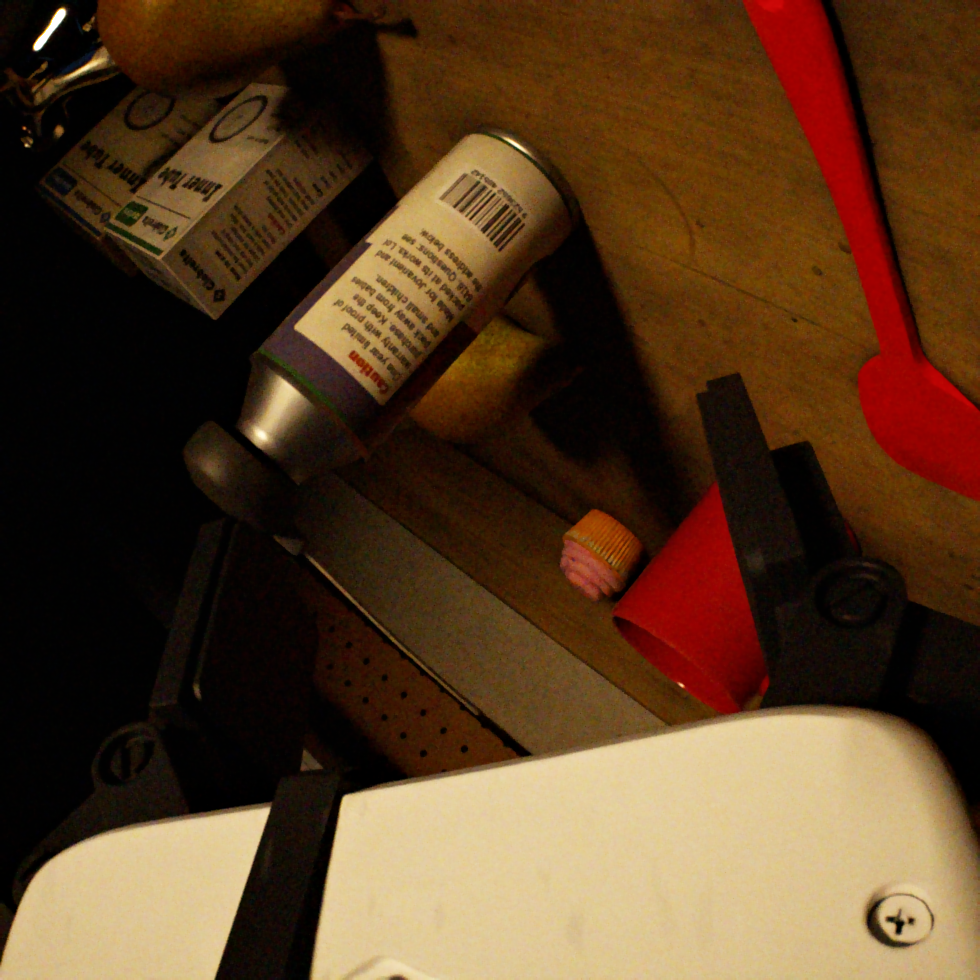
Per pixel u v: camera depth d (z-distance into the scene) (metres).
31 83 0.411
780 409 0.381
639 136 0.296
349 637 0.848
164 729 0.132
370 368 0.333
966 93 0.186
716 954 0.064
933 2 0.172
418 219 0.343
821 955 0.062
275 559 0.922
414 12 0.323
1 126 1.368
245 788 0.133
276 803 0.088
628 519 0.687
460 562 0.845
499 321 0.499
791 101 0.221
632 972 0.065
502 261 0.349
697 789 0.076
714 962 0.064
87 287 1.339
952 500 0.333
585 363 0.470
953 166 0.207
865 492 0.383
